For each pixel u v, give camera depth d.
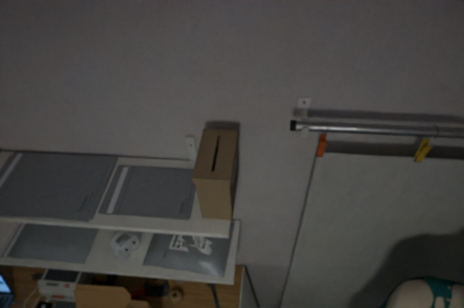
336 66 0.739
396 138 0.889
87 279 1.548
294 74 0.767
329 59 0.728
